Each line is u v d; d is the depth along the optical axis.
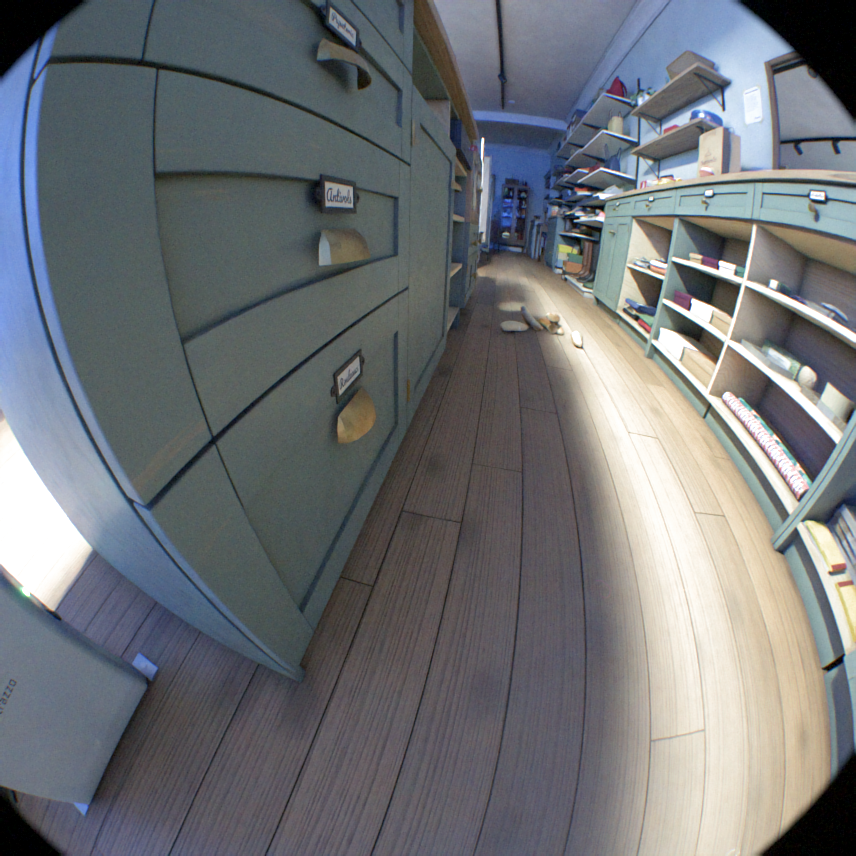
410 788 0.231
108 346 0.085
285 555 0.262
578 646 0.376
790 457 0.490
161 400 0.118
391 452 0.554
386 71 0.210
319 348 0.265
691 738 0.207
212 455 0.157
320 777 0.235
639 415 0.901
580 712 0.294
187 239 0.113
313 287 0.226
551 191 4.946
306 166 0.169
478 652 0.384
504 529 0.564
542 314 1.825
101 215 0.062
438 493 0.637
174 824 0.120
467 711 0.316
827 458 0.408
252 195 0.142
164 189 0.088
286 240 0.187
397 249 0.398
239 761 0.231
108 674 0.212
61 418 0.099
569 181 3.165
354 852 0.152
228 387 0.162
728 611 0.358
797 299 0.394
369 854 0.152
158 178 0.082
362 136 0.224
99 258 0.069
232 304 0.158
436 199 0.579
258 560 0.211
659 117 1.074
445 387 0.992
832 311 0.272
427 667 0.369
